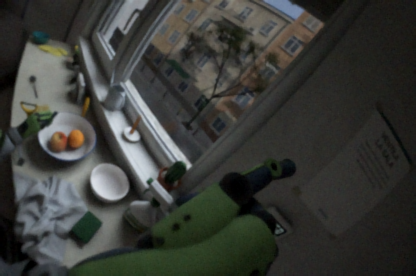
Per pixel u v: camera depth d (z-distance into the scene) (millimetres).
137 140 605
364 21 194
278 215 306
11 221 352
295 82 381
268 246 55
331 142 271
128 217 410
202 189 135
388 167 196
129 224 419
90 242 288
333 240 258
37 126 282
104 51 766
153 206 367
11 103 718
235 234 54
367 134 226
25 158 265
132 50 660
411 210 149
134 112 666
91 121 629
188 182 558
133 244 386
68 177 376
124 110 701
